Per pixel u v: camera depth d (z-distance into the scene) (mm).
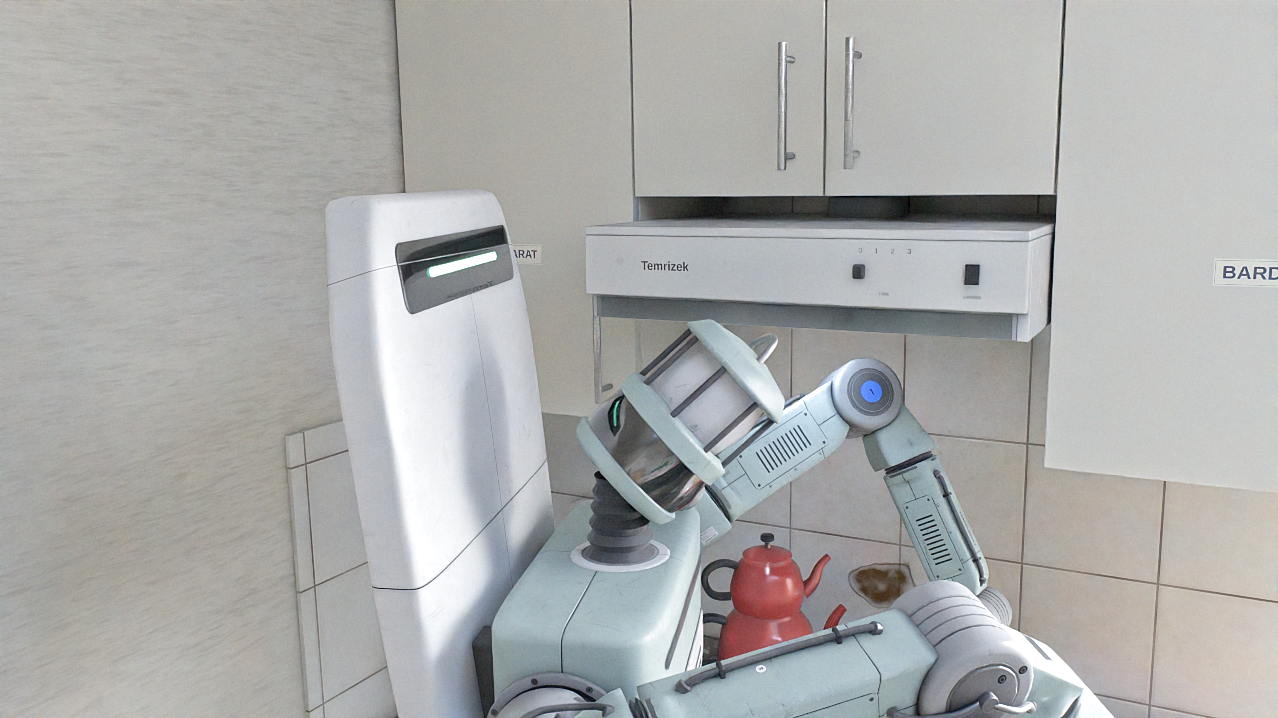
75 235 1324
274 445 1624
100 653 1393
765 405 1024
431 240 992
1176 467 1317
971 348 1734
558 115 1662
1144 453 1332
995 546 1766
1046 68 1316
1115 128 1290
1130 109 1279
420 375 933
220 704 1568
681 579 1055
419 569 906
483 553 1049
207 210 1490
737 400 1033
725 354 1018
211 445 1523
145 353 1421
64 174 1306
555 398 1750
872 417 1452
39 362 1295
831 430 1450
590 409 1720
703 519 1376
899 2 1388
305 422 1676
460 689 961
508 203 1734
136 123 1386
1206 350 1281
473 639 1002
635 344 1662
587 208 1664
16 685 1297
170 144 1432
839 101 1447
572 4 1620
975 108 1364
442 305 1003
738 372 1013
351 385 876
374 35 1750
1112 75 1283
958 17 1356
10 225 1253
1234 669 1620
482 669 999
